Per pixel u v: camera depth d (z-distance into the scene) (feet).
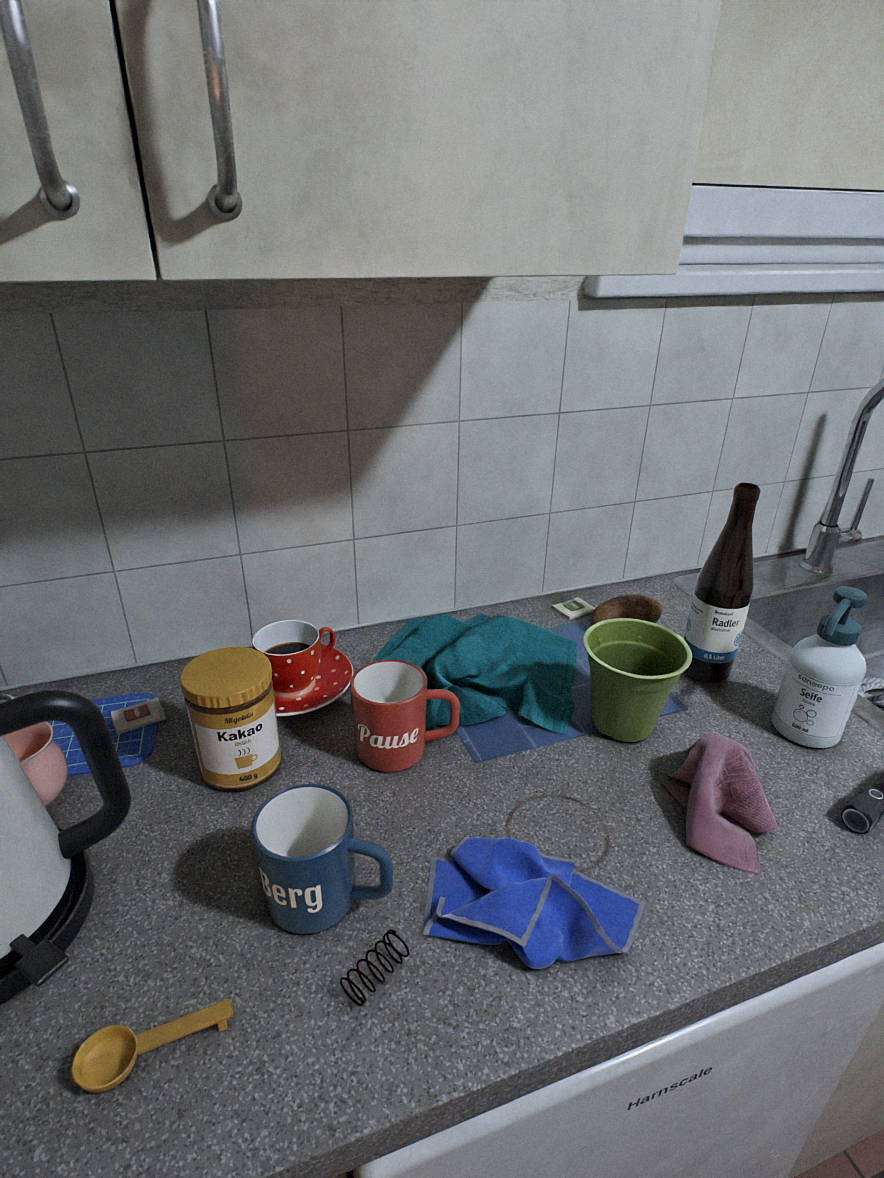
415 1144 1.659
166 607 2.921
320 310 2.595
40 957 1.690
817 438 3.799
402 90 1.442
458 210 1.589
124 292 2.355
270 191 1.442
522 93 1.524
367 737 2.387
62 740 2.558
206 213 1.420
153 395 2.528
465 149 1.536
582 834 2.226
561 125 1.583
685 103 1.658
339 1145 1.477
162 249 1.422
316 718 2.709
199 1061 1.615
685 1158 2.330
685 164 1.727
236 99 1.352
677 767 2.505
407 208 1.549
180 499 2.735
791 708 2.585
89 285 2.311
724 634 2.821
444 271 1.640
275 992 1.760
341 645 3.165
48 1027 1.676
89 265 1.391
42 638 2.796
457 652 2.788
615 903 2.001
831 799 2.380
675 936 1.917
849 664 2.439
